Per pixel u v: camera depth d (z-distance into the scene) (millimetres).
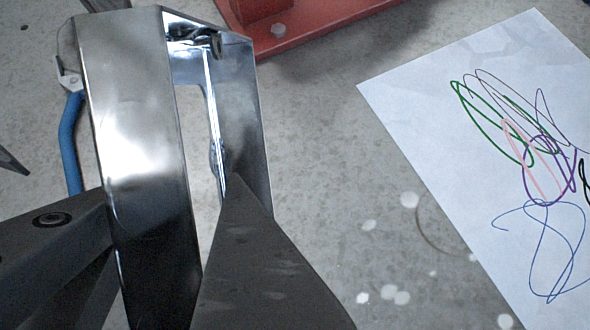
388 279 361
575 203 381
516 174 397
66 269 78
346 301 355
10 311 65
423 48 470
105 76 81
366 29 487
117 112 82
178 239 84
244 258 68
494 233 373
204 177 414
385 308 351
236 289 60
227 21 489
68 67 486
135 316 88
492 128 420
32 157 435
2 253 68
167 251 85
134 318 88
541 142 410
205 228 390
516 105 430
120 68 80
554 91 435
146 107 81
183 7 519
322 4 492
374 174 405
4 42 509
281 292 59
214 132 151
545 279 353
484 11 490
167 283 86
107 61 80
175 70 124
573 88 436
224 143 153
